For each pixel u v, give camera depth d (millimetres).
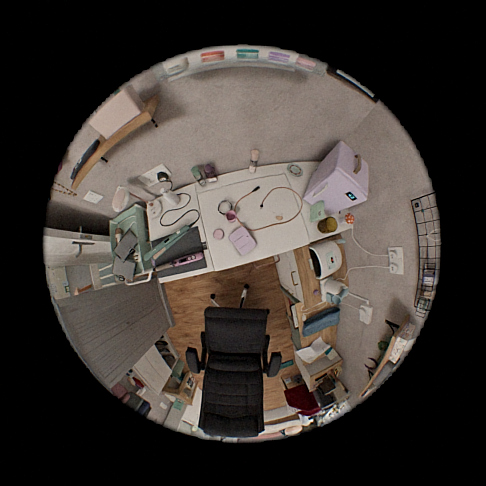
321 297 616
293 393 773
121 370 281
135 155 252
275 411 971
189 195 528
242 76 118
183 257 477
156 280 1146
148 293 967
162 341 1100
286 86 147
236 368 572
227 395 408
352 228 526
